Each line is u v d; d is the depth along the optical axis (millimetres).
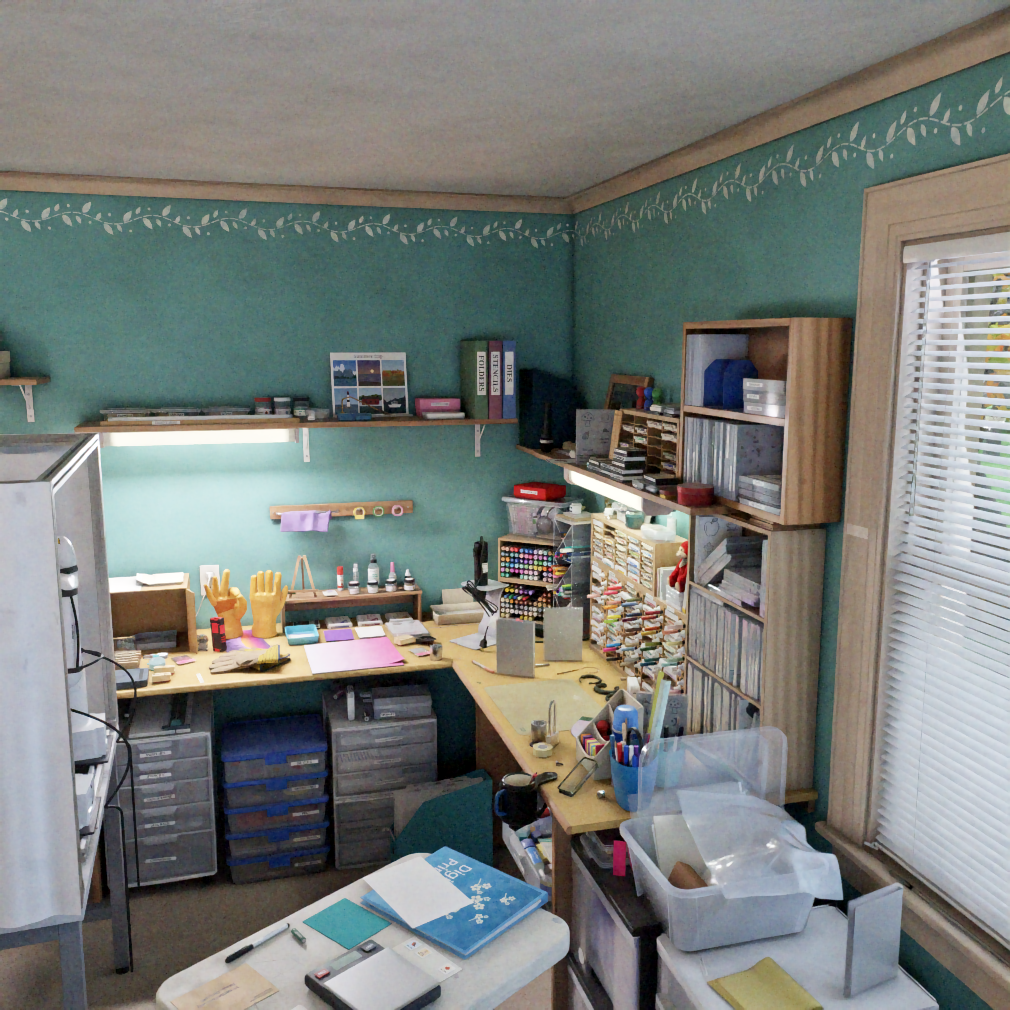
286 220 3621
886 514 2122
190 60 1986
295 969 1799
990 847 1889
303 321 3695
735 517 2467
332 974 1744
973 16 1718
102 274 3480
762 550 2339
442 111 2412
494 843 3629
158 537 3676
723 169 2740
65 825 1874
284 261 3642
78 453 2230
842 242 2229
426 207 3745
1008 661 1828
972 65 1819
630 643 3087
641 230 3293
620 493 2930
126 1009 2777
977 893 1929
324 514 3772
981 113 1811
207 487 3695
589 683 3164
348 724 3444
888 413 2084
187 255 3547
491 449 3979
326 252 3678
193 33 1813
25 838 1847
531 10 1678
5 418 3469
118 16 1722
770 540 2297
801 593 2343
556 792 2410
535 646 3560
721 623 2553
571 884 2486
